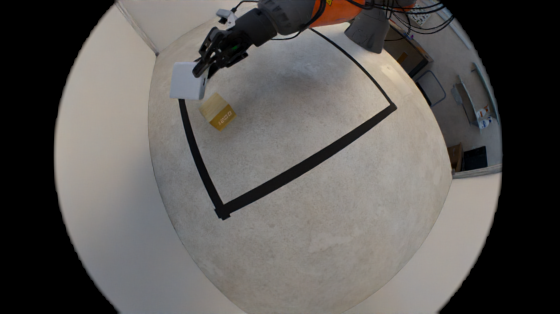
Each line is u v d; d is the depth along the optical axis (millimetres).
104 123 114
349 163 294
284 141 307
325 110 320
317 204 279
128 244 92
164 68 403
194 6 311
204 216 278
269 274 245
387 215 262
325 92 331
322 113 319
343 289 219
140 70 294
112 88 130
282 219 275
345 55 367
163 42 419
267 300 222
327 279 234
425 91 802
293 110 322
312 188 286
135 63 243
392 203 268
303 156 300
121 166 168
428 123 312
